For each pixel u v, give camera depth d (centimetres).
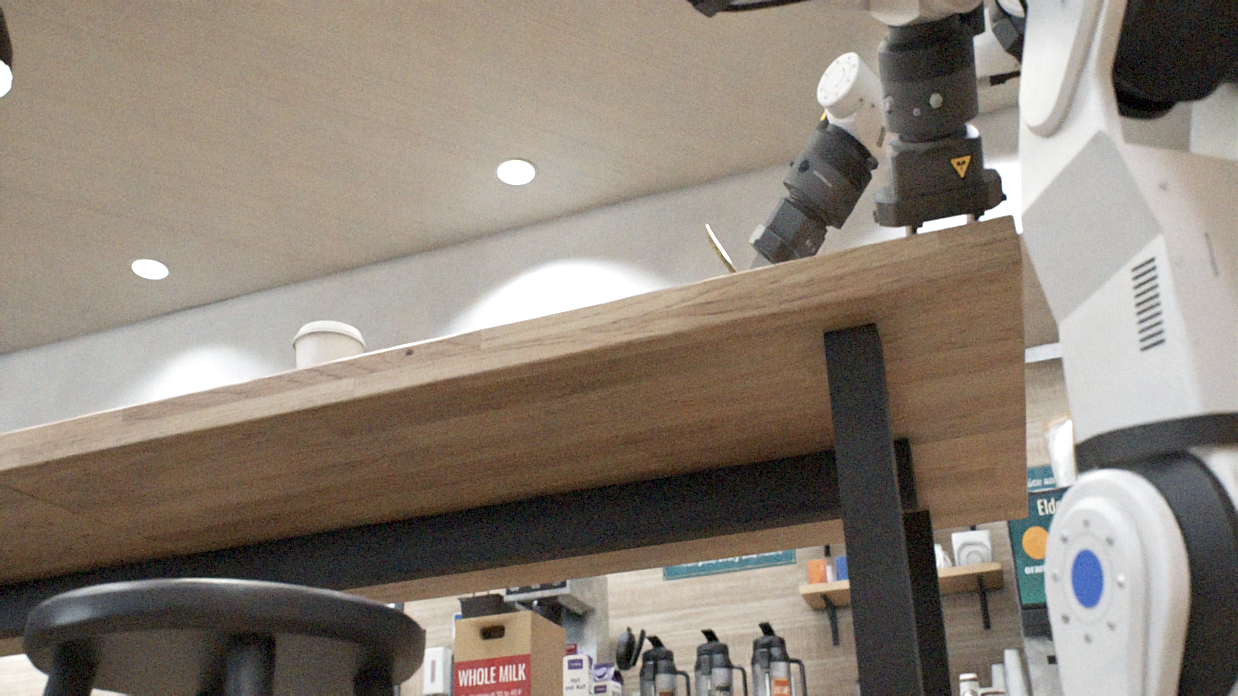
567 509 139.8
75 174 414.4
